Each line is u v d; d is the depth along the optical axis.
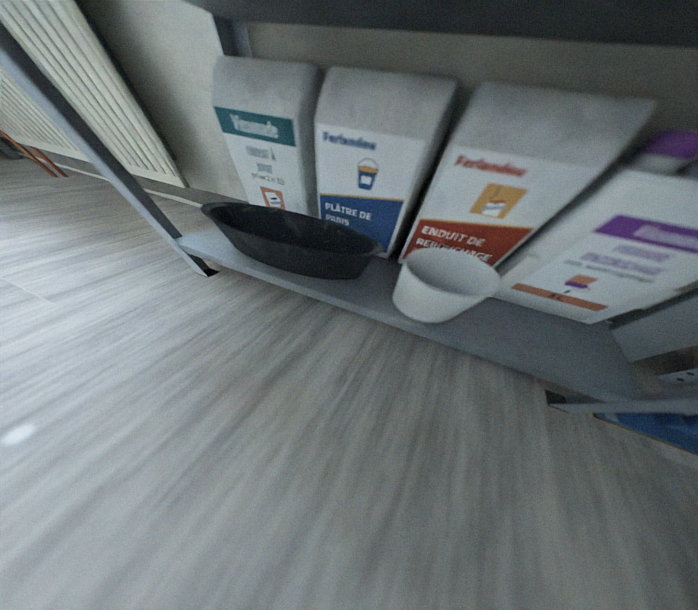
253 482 0.228
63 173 0.817
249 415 0.276
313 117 0.288
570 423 0.316
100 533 0.191
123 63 0.430
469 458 0.267
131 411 0.265
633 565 0.214
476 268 0.289
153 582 0.176
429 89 0.221
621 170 0.198
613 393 0.247
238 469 0.235
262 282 0.481
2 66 0.190
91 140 0.255
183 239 0.394
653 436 0.305
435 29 0.234
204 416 0.270
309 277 0.349
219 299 0.426
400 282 0.275
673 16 0.156
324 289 0.330
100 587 0.171
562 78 0.244
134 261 0.486
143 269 0.469
